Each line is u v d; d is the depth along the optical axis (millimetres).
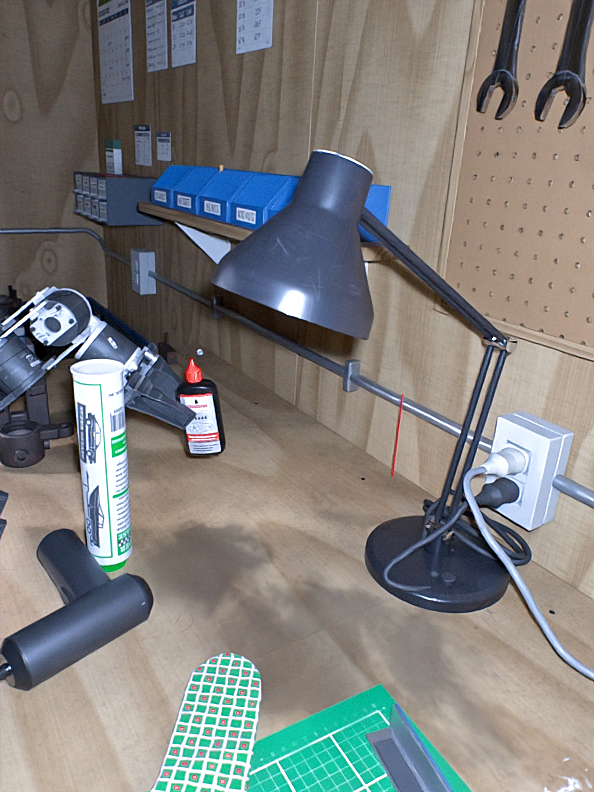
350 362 972
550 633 572
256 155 1154
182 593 658
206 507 819
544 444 662
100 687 538
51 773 462
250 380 1287
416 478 914
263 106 1107
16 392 706
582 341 631
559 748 507
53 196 1935
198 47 1281
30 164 1870
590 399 657
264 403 1173
